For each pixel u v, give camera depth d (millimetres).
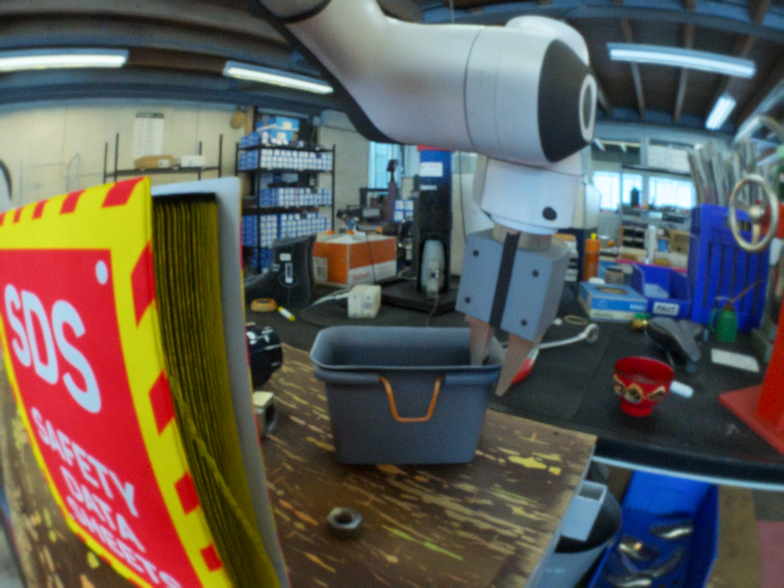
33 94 2590
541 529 332
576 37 253
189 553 155
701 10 1610
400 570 293
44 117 2878
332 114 6240
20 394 209
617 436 500
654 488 938
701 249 980
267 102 5397
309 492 401
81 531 237
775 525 758
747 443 392
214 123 4866
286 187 5184
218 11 2654
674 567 665
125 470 155
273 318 1080
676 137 4974
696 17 1647
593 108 235
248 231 5054
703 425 477
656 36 2539
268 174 5774
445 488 413
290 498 388
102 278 128
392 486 418
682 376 669
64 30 1944
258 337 621
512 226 331
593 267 1482
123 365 134
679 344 688
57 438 190
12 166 2686
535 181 299
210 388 161
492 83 207
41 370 174
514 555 301
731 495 888
